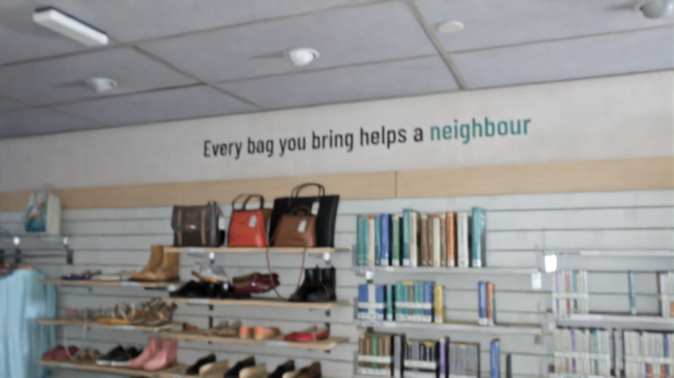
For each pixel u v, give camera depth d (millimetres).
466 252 2711
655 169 2634
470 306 2900
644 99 2708
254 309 3366
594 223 2721
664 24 2144
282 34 2269
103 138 3970
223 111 3511
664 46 2373
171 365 3423
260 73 2759
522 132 2907
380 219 2892
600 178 2719
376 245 2883
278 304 2977
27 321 3667
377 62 2585
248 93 3112
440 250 2758
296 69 2698
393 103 3186
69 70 2714
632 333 2448
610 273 2673
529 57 2517
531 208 2836
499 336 2832
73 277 3556
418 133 3113
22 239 4146
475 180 2942
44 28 2206
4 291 3527
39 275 3761
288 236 3061
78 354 3594
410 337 3000
